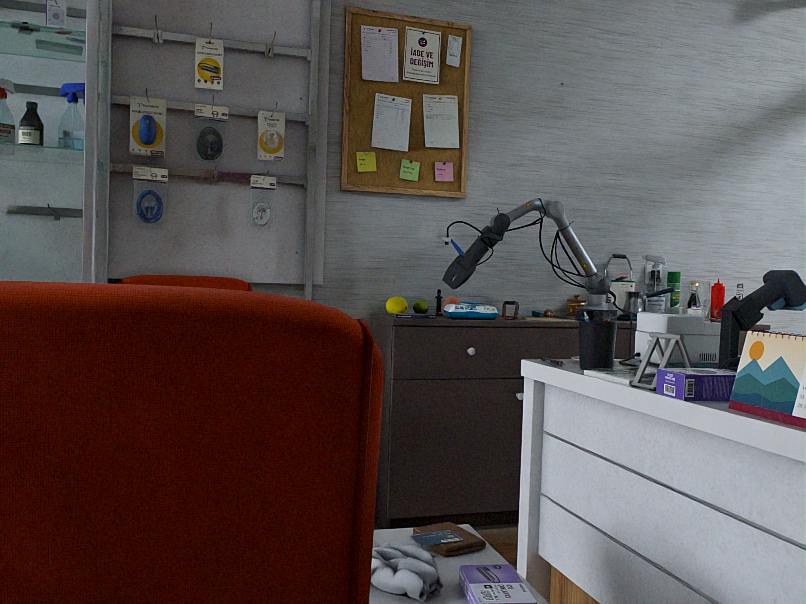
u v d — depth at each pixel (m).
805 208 3.392
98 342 0.392
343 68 2.714
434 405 2.538
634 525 1.355
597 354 1.545
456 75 2.838
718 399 1.188
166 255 2.535
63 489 0.397
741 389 1.096
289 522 0.448
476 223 2.900
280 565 0.450
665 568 1.266
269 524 0.443
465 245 2.890
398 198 2.799
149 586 0.422
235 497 0.432
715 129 3.223
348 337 0.444
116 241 2.485
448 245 2.868
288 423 0.438
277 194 2.641
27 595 0.399
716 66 3.210
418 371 2.514
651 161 3.131
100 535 0.408
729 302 1.484
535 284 2.990
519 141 2.941
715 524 1.149
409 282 2.827
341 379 0.447
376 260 2.783
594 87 3.033
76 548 0.404
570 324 2.680
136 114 2.399
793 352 1.018
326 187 2.713
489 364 2.594
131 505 0.411
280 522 0.445
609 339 1.545
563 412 1.618
